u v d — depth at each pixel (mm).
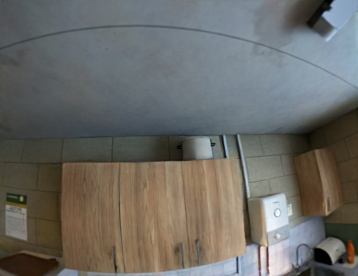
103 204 799
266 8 351
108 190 834
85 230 720
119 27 403
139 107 889
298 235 1209
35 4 237
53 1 255
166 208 859
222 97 858
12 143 1039
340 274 640
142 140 1313
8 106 615
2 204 822
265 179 1383
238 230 873
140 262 715
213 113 1041
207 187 946
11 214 819
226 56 566
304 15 343
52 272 567
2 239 703
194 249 793
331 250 932
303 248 1159
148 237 779
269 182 1379
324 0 265
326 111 1083
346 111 1087
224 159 1033
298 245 1073
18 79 471
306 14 337
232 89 787
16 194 897
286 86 757
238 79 708
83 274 820
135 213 817
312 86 742
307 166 1323
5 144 1013
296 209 1322
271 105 969
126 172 892
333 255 880
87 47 447
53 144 1142
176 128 1237
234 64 610
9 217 803
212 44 508
